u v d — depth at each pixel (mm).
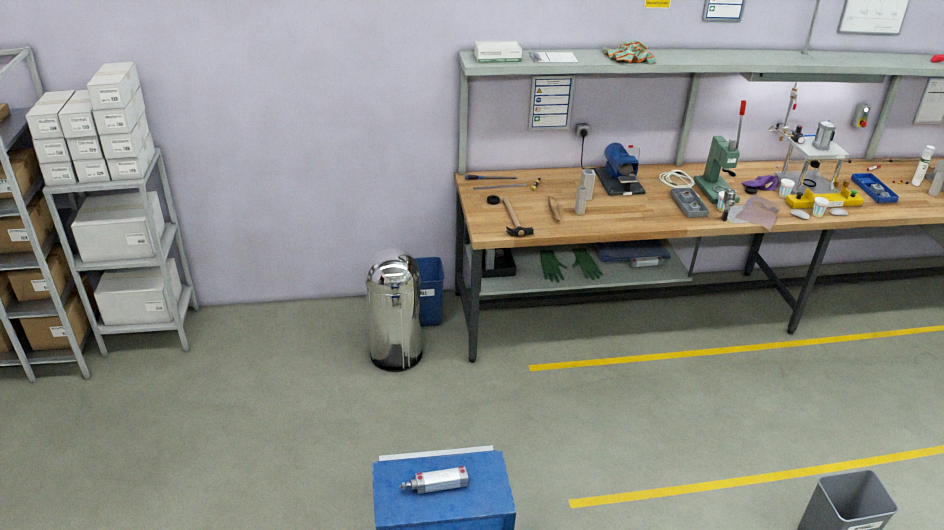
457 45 3756
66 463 3460
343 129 3947
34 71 3433
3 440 3553
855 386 4059
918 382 4090
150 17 3424
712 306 4648
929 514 3321
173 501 3316
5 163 3119
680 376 4109
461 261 4508
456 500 2826
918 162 4557
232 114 3796
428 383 4019
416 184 4222
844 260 5098
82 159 3410
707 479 3510
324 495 3385
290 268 4444
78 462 3470
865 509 3156
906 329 4495
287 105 3815
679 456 3629
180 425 3704
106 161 3456
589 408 3893
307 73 3726
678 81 4060
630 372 4129
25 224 3318
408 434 3713
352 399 3903
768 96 4197
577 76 3957
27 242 3515
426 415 3824
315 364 4116
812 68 3827
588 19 3768
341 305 4560
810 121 4343
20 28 3339
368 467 3531
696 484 3484
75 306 3909
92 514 3227
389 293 3748
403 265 3746
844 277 4607
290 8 3511
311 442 3648
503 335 4367
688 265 4902
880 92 4284
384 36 3670
